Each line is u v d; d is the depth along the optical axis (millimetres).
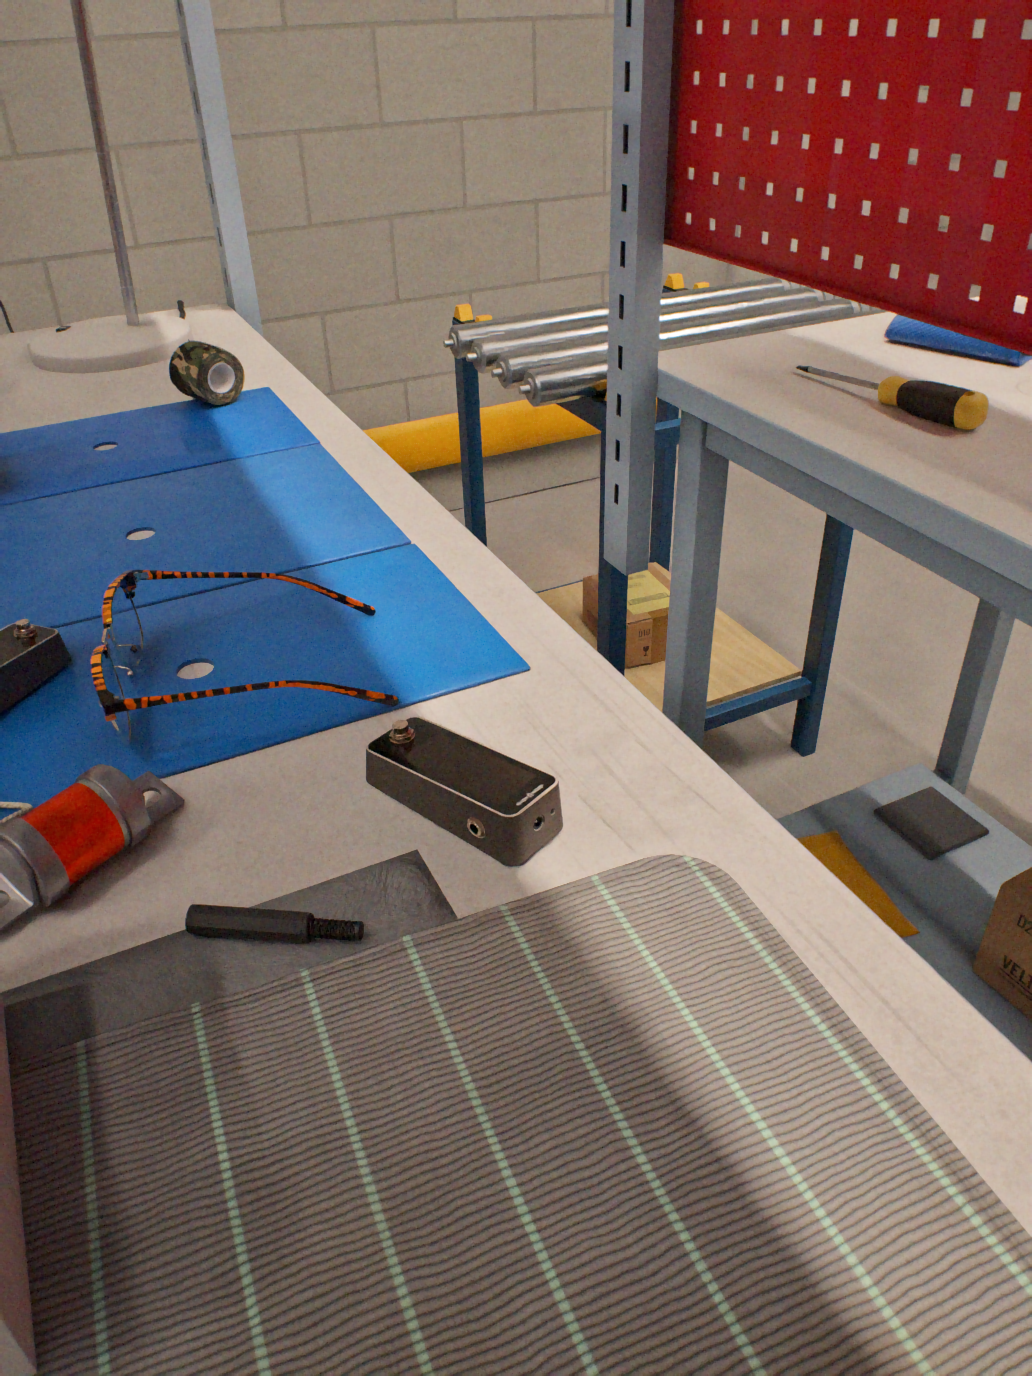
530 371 1332
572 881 429
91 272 2196
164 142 2133
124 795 433
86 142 2070
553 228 2614
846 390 950
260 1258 297
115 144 2095
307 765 500
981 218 648
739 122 827
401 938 400
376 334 2550
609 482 1115
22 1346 264
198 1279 292
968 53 622
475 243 2543
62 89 2006
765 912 411
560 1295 286
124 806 432
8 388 1039
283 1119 335
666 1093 339
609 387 1058
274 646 589
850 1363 269
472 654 576
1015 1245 293
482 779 447
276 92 2178
